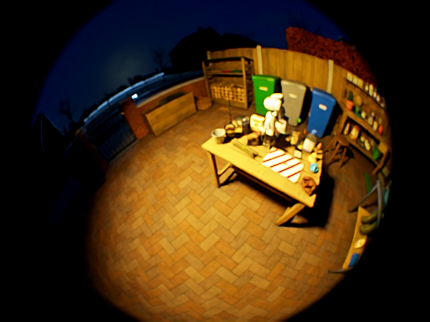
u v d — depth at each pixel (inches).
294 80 61.52
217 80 123.65
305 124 77.27
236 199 48.05
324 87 49.94
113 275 18.74
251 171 28.18
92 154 65.18
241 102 106.97
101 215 45.95
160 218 45.82
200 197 51.56
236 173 57.73
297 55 50.11
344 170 39.29
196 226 41.99
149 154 80.38
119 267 24.11
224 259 30.58
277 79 67.50
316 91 45.64
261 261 26.95
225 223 41.32
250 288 19.15
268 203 43.48
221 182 55.54
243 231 37.56
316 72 47.71
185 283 23.58
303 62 51.03
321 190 38.76
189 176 61.15
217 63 108.20
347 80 27.44
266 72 81.52
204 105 114.35
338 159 46.17
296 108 65.87
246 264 27.51
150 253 33.14
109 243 33.29
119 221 44.15
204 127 92.50
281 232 33.07
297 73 61.52
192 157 70.84
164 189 57.21
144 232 40.58
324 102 45.27
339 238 17.41
